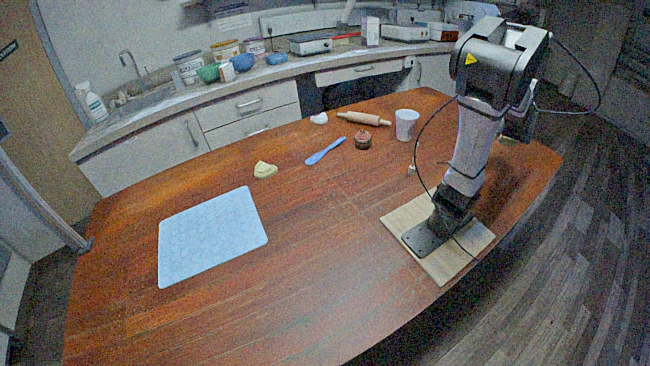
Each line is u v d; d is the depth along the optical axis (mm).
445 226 437
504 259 1093
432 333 877
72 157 580
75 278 405
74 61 709
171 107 737
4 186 649
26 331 632
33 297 851
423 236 468
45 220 966
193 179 699
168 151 844
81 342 283
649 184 1285
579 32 2451
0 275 591
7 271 681
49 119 748
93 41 725
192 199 627
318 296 407
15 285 718
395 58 1154
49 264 1105
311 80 1074
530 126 473
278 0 1155
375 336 345
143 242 510
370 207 564
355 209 563
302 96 1646
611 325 617
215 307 391
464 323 885
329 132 849
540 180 585
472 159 311
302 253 480
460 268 412
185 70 933
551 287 905
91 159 651
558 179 1518
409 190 598
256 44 1108
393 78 1450
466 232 474
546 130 2143
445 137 785
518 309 872
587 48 2460
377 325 359
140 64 966
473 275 1058
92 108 729
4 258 681
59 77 685
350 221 536
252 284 429
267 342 344
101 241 509
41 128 731
